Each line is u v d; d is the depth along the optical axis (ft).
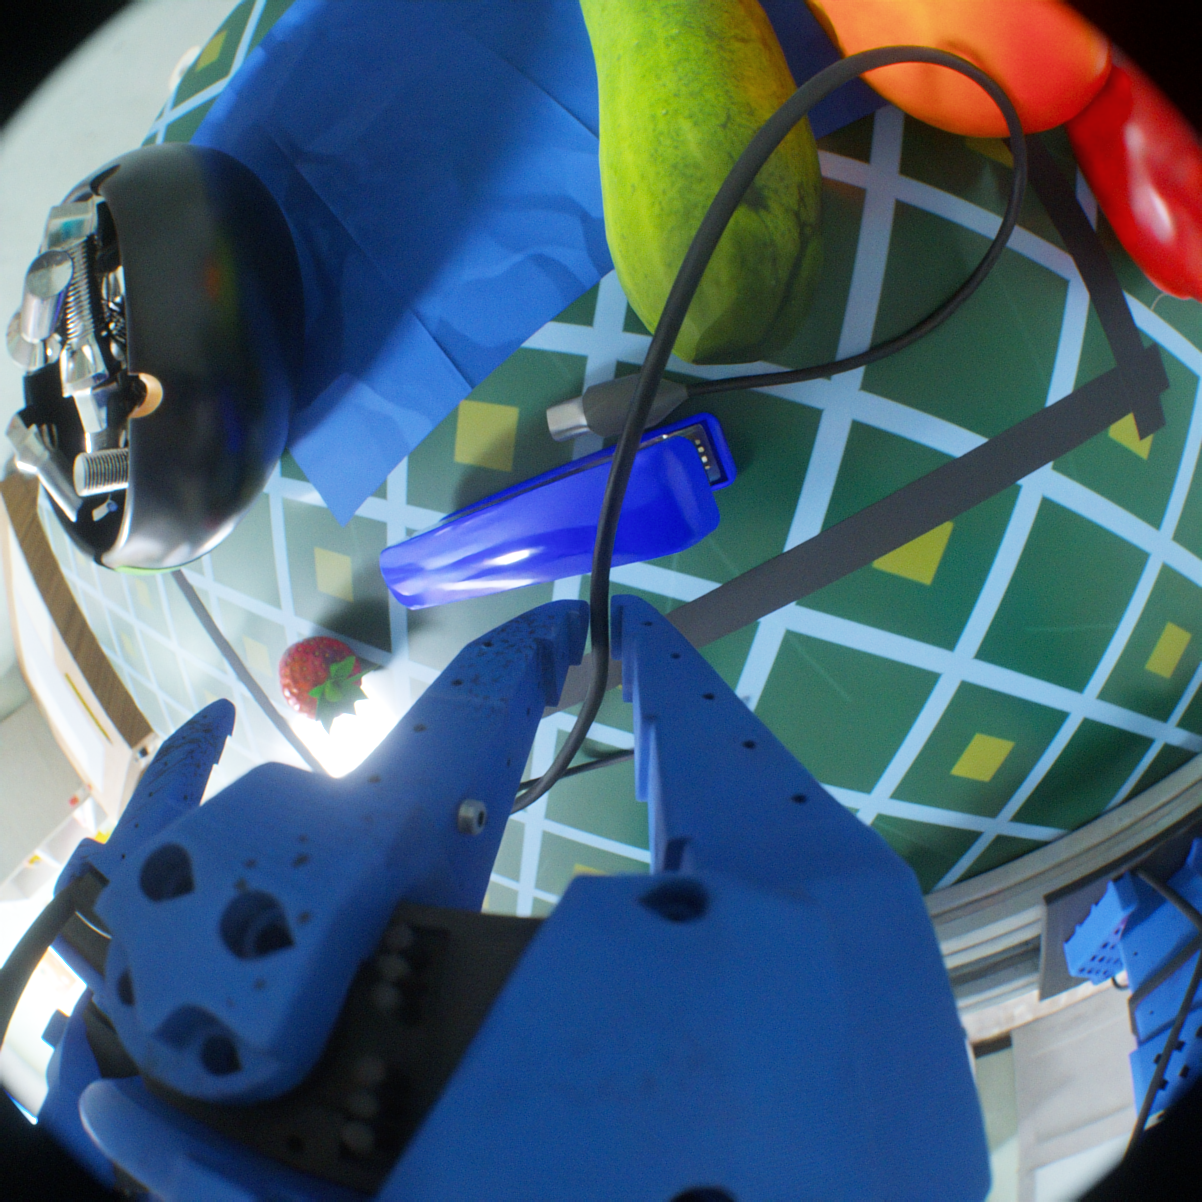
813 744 0.534
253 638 0.732
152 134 0.368
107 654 1.042
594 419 0.408
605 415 0.405
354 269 0.433
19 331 0.196
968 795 0.507
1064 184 0.213
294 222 0.418
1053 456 0.335
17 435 0.328
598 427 0.412
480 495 0.513
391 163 0.370
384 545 0.573
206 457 0.357
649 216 0.242
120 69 0.445
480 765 0.189
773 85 0.187
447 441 0.497
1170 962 0.189
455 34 0.284
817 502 0.428
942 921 0.545
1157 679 0.366
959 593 0.420
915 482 0.392
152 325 0.260
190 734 0.369
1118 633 0.370
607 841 0.692
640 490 0.303
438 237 0.401
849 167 0.288
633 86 0.205
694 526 0.304
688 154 0.209
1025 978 0.509
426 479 0.521
